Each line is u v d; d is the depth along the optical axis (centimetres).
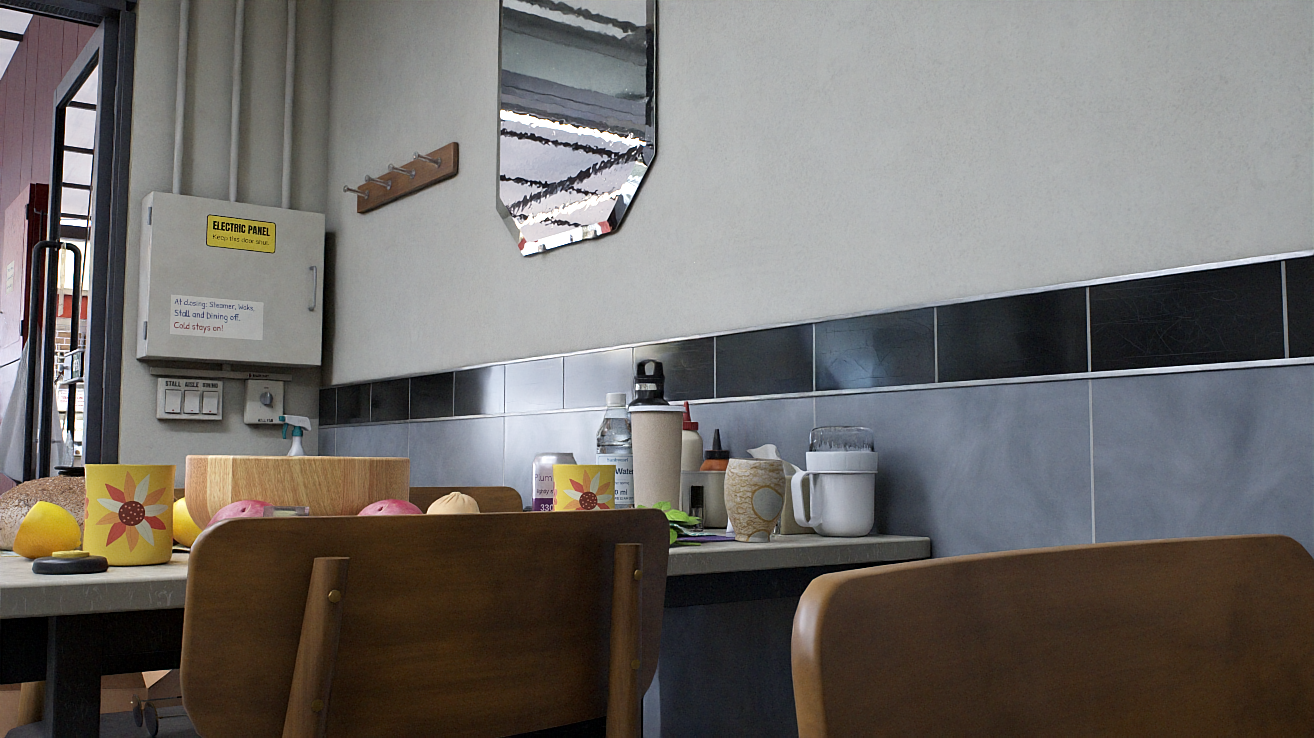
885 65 182.7
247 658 86.9
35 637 113.5
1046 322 156.4
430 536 93.5
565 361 250.4
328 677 86.2
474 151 289.7
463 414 285.8
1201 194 140.8
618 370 234.7
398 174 320.4
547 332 258.3
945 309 170.1
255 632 87.0
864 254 184.4
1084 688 54.4
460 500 179.2
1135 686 57.3
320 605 85.5
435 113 308.1
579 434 244.8
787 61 200.7
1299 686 65.1
